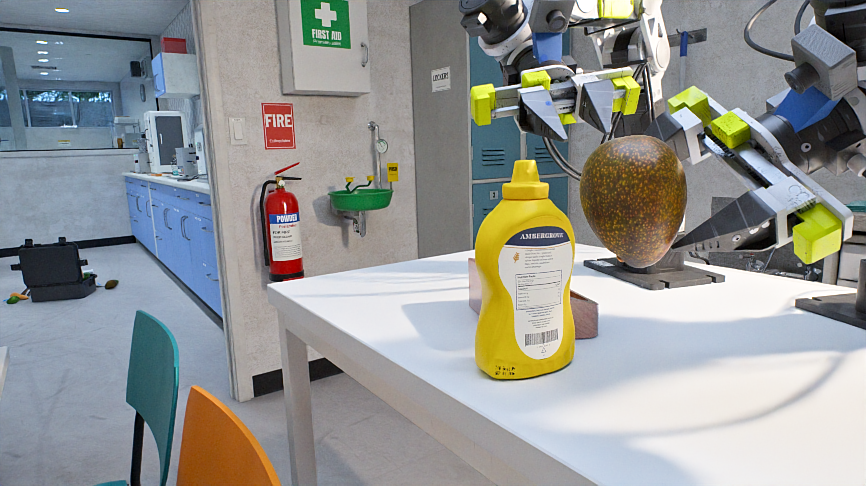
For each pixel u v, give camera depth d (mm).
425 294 769
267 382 2515
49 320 3784
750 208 351
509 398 445
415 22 2662
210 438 679
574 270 887
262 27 2310
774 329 586
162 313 3868
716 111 425
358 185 2508
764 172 373
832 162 370
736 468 341
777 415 405
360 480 1840
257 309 2451
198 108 5689
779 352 523
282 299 801
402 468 1902
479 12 524
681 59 2221
